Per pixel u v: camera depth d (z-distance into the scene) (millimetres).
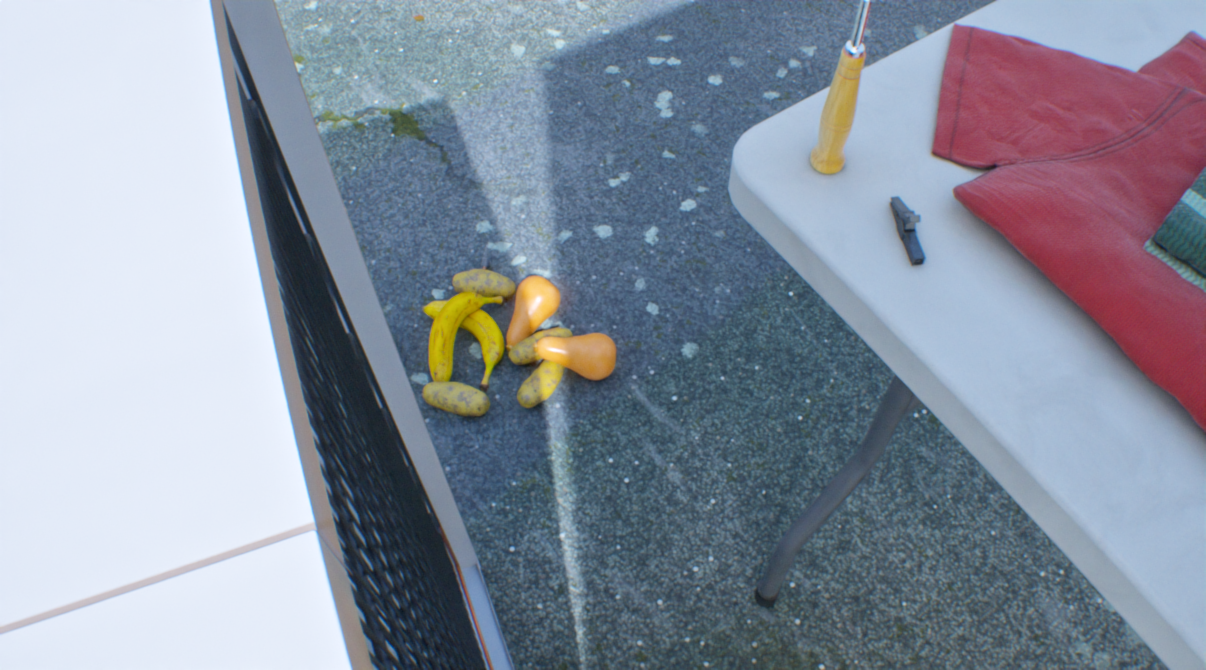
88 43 196
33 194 172
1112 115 692
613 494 1324
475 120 1713
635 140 1686
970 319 600
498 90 1755
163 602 130
